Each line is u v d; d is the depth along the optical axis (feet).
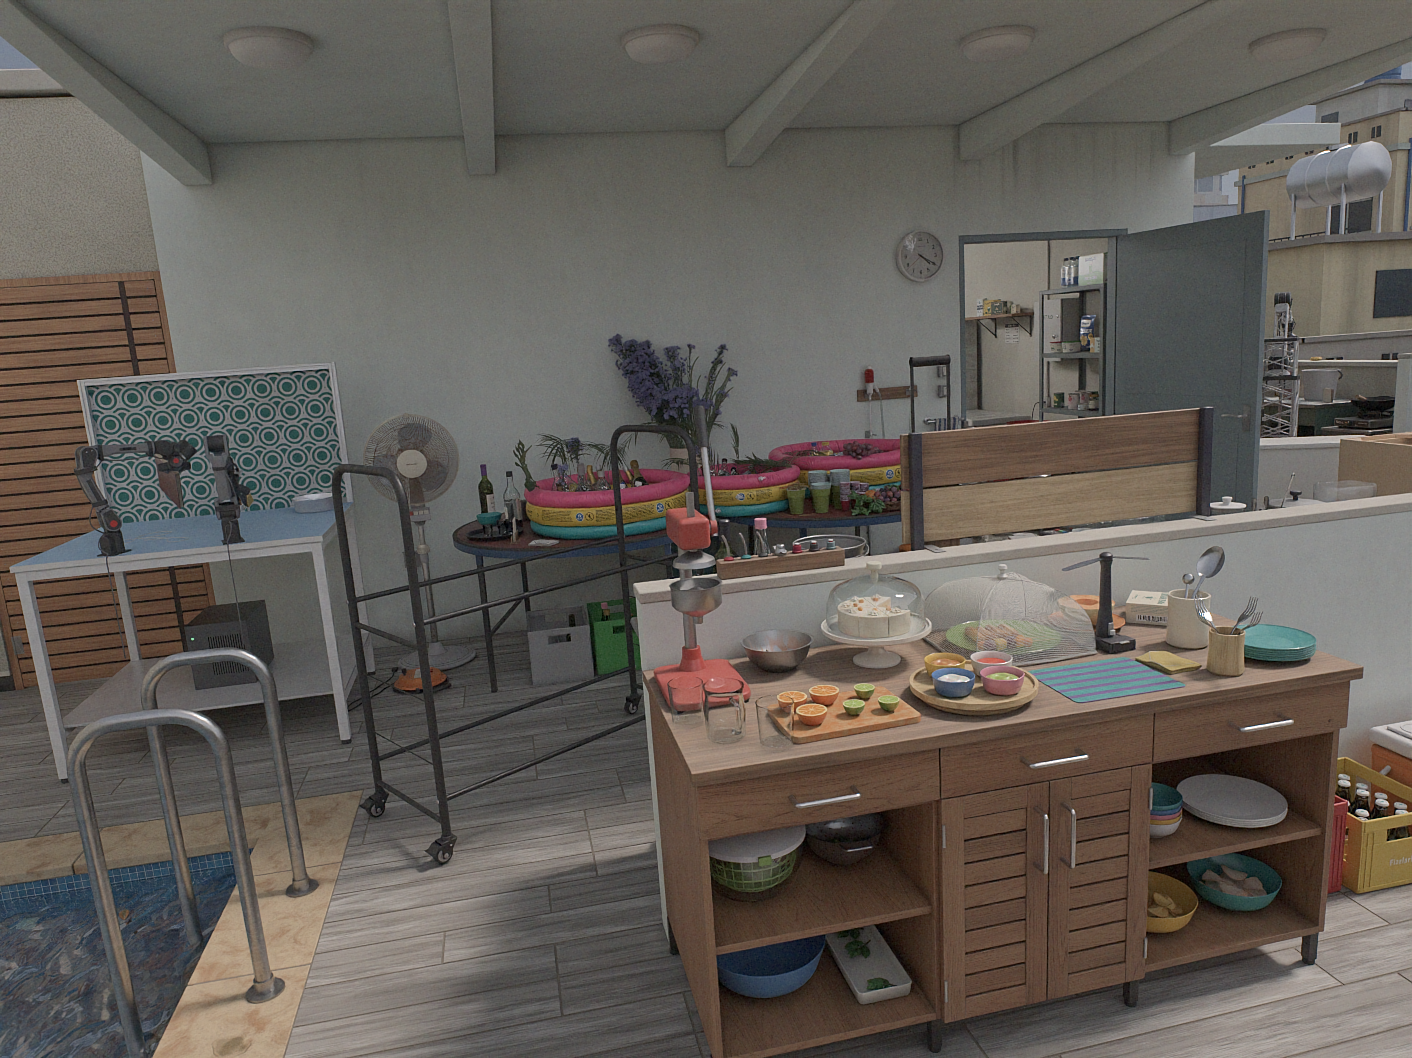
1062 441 8.764
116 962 7.687
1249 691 6.647
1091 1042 6.855
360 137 16.081
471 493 17.652
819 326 18.475
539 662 15.133
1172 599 7.436
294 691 13.345
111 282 15.861
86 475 12.043
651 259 17.579
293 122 14.802
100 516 12.360
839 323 18.548
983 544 8.581
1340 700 6.918
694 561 6.893
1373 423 23.343
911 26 12.206
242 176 15.921
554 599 18.338
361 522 17.330
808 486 16.289
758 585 7.904
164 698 13.409
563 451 17.297
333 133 15.675
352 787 11.911
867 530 19.449
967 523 8.709
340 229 16.385
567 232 17.183
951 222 18.659
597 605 16.574
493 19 10.940
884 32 12.381
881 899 6.718
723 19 11.480
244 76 12.349
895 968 7.174
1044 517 8.865
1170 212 19.607
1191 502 9.174
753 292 18.086
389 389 17.023
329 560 17.331
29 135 15.278
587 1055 7.085
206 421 15.104
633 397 17.964
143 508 15.130
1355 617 9.291
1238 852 8.141
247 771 12.602
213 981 8.239
